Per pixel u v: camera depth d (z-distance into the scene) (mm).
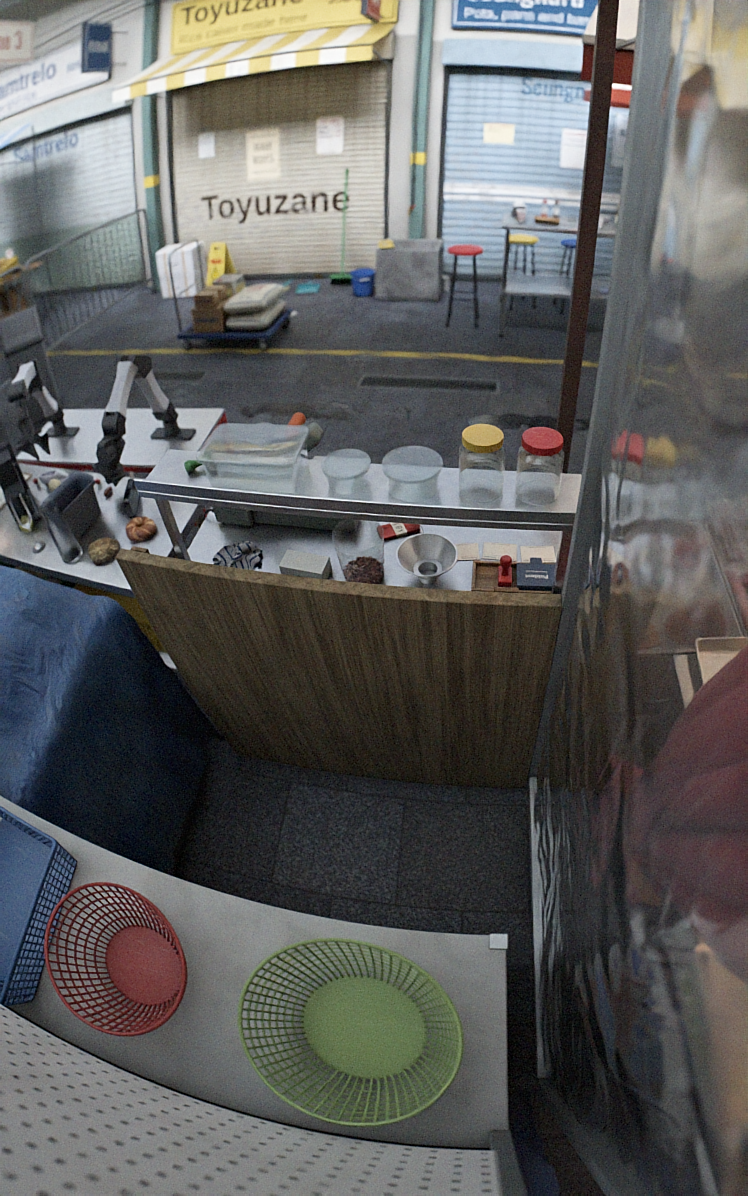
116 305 5296
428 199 5538
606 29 1155
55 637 902
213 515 1413
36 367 1505
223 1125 176
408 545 1312
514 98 5023
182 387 3716
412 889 1251
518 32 4584
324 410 3565
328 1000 455
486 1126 299
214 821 1311
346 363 4167
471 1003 488
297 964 501
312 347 4389
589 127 1307
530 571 1318
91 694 929
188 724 1370
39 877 456
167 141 4917
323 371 4035
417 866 1324
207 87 4669
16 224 5144
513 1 4322
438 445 3317
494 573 1332
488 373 4156
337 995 466
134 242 5574
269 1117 253
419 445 3303
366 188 5490
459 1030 385
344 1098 312
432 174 5393
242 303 4081
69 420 1914
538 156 5365
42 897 394
